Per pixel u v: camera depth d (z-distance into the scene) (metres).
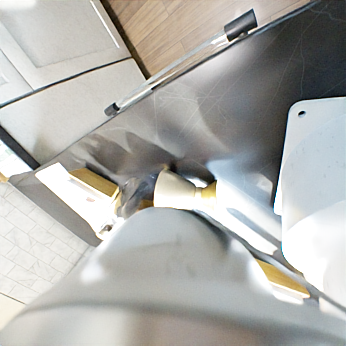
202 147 0.170
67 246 1.048
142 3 0.784
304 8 0.077
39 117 0.524
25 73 0.497
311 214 0.080
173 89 0.140
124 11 0.839
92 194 0.272
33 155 0.501
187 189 0.178
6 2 0.460
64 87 0.599
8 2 0.464
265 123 0.128
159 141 0.188
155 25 0.836
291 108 0.111
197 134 0.162
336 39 0.080
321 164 0.090
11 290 0.782
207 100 0.135
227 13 0.693
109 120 0.198
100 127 0.213
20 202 0.881
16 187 0.843
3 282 0.763
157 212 0.057
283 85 0.106
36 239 0.918
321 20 0.077
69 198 0.490
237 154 0.159
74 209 0.562
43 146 0.527
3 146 0.438
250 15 0.157
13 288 0.791
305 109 0.106
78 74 0.657
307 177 0.095
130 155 0.228
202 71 0.121
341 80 0.091
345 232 0.074
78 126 0.629
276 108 0.118
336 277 0.072
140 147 0.208
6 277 0.777
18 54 0.482
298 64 0.095
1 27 0.445
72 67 0.628
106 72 0.758
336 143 0.089
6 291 0.764
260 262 0.280
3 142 0.427
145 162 0.225
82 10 0.686
